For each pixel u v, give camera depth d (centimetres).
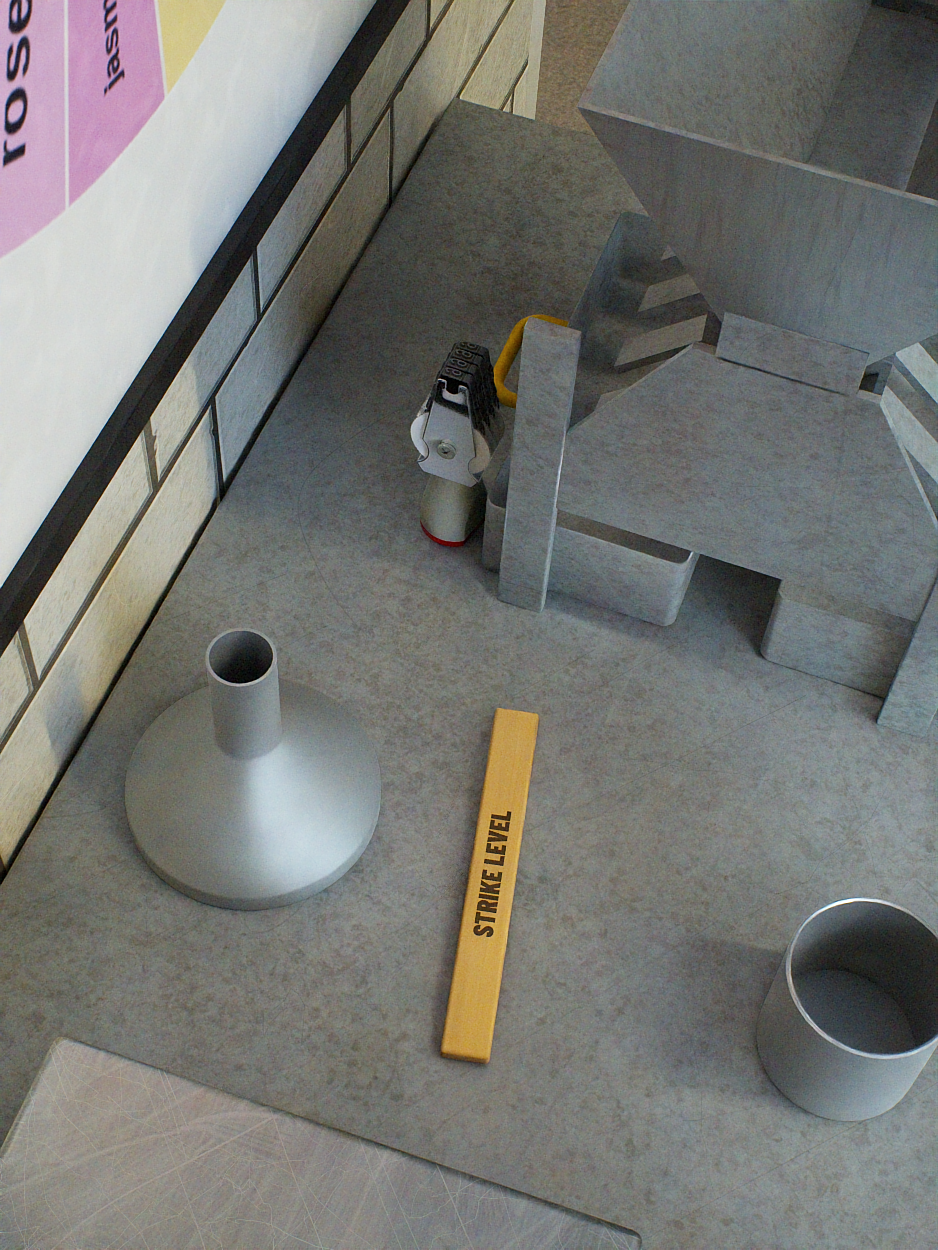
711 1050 83.2
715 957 85.8
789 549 85.7
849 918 80.9
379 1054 82.5
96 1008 83.1
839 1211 79.4
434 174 114.6
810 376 76.8
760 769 91.6
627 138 69.3
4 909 85.6
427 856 88.1
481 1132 80.7
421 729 92.0
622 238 107.2
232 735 82.3
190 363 90.2
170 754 86.4
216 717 82.0
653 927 86.5
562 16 265.6
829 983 84.8
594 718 92.8
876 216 68.1
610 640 95.5
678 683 94.2
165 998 83.5
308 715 87.5
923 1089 82.6
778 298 73.9
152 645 94.2
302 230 100.0
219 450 98.4
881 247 69.4
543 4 136.7
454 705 92.9
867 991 84.7
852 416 77.7
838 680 94.2
